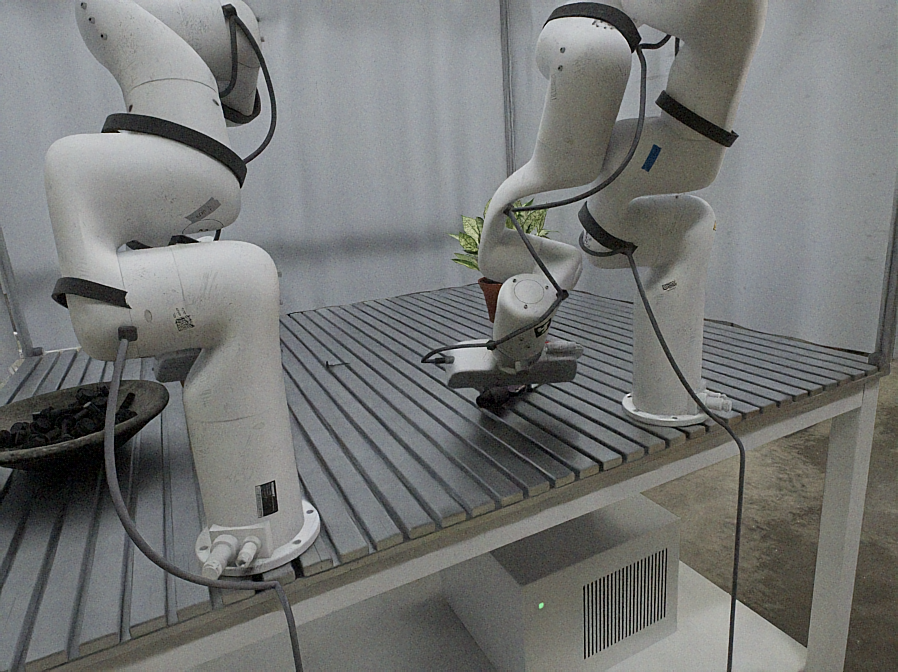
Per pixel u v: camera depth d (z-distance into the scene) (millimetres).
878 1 932
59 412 833
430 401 960
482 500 658
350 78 1662
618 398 919
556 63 630
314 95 1625
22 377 1251
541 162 683
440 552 648
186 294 491
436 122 1806
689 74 641
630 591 1196
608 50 595
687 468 816
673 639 1279
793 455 2492
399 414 940
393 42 1695
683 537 2001
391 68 1705
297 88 1602
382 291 1832
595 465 719
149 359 1323
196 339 514
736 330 1238
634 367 848
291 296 1705
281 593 510
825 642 1138
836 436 1047
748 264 1223
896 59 929
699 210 758
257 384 538
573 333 1301
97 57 560
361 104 1691
